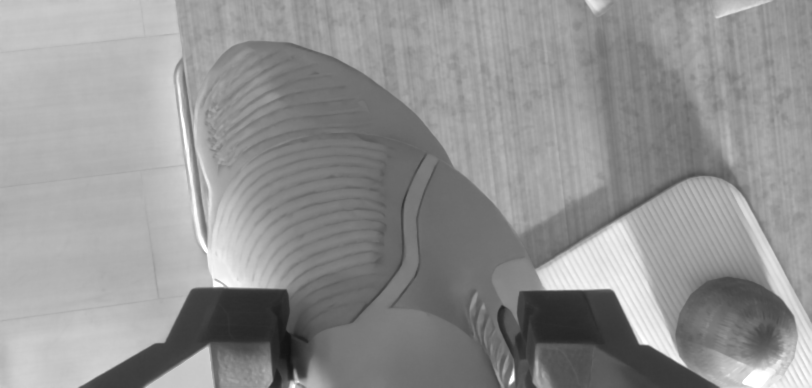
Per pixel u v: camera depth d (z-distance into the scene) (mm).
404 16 375
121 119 1137
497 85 380
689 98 390
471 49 378
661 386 98
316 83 177
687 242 388
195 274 1156
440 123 378
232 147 171
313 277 133
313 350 118
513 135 382
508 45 380
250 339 107
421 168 163
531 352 111
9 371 1136
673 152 390
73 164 1133
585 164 386
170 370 100
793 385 396
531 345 111
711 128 391
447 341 117
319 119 173
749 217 390
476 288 149
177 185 1149
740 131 393
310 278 133
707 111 391
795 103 395
